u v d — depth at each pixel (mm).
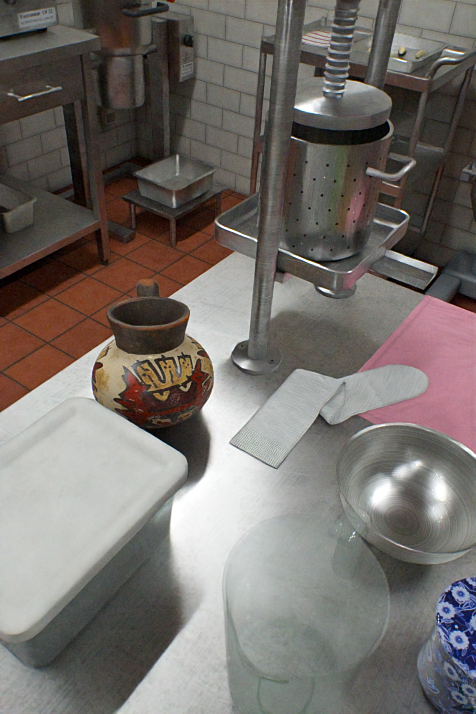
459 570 615
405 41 2220
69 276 2522
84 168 2671
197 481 679
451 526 637
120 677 520
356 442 654
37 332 2236
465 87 2236
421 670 524
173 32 2745
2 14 1876
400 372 835
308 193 708
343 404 776
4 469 554
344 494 592
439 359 864
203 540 623
